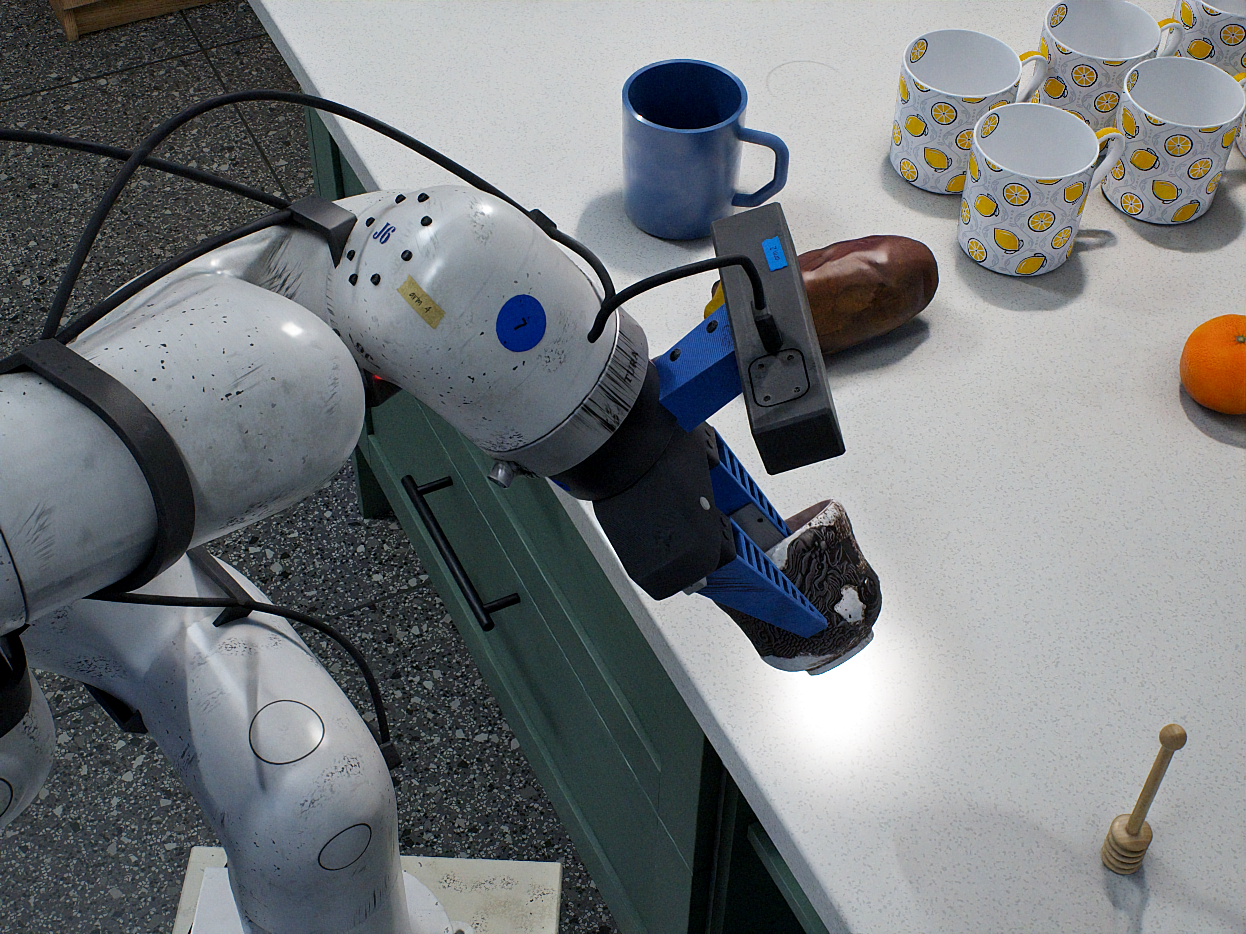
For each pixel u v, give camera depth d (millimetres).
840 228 1219
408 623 2130
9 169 2705
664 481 697
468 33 1370
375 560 2195
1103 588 1008
